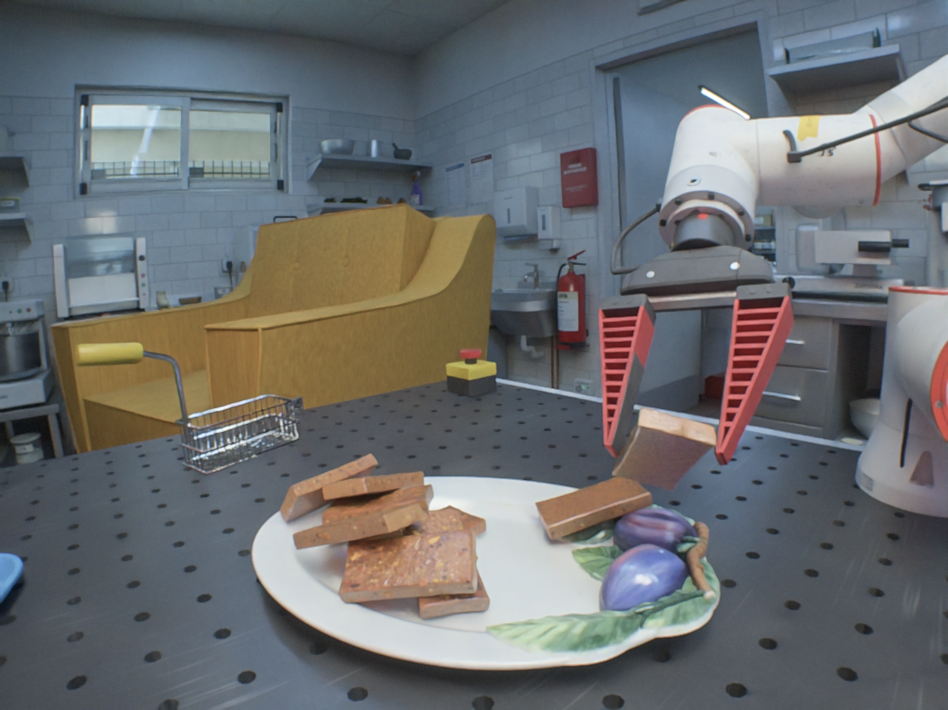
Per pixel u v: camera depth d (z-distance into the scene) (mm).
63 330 1406
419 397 959
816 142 348
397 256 1734
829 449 571
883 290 1148
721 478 526
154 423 1196
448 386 991
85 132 2426
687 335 3256
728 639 280
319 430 770
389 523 322
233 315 2004
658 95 2850
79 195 2460
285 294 1956
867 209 1593
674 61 3725
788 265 1884
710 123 410
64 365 1438
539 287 2953
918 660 228
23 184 2204
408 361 1507
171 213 2780
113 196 2591
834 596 299
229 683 257
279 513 434
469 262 1787
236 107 3031
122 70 2446
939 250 1100
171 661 269
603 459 611
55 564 362
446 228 1852
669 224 392
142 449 678
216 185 3029
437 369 1694
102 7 2232
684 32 2038
